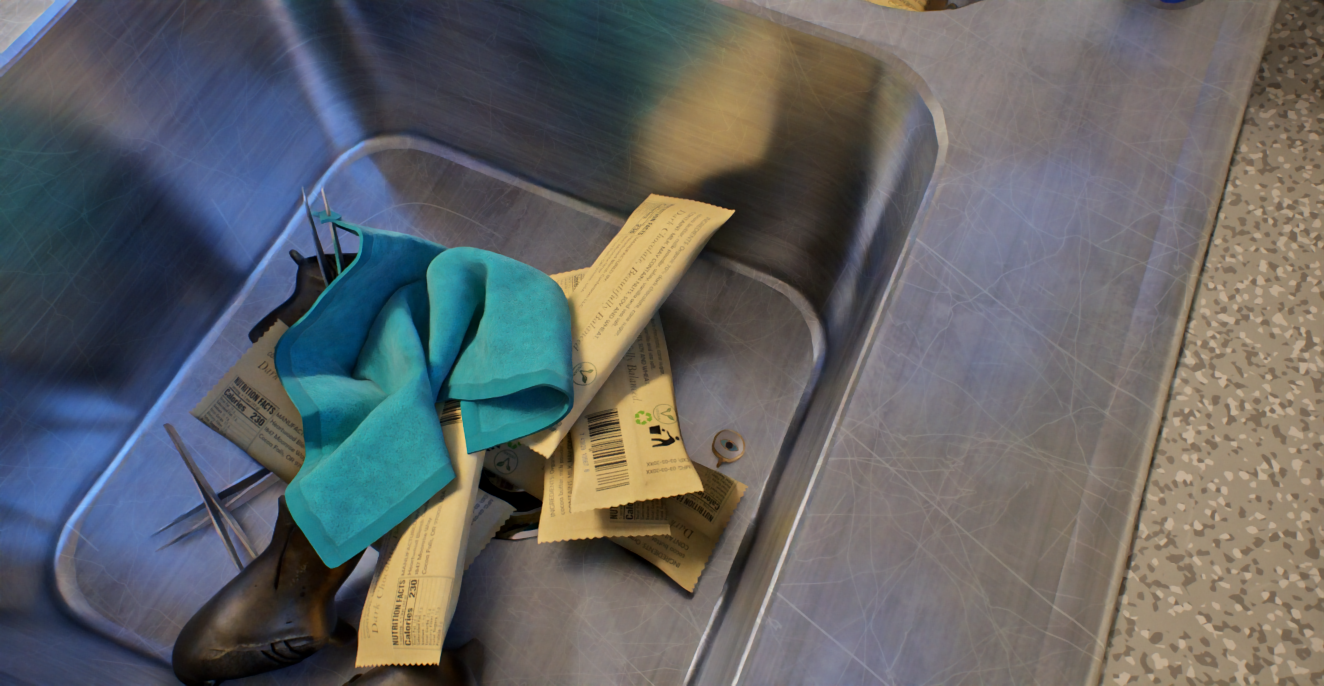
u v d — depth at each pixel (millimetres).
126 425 512
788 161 471
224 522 498
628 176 538
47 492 482
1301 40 396
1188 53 391
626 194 553
